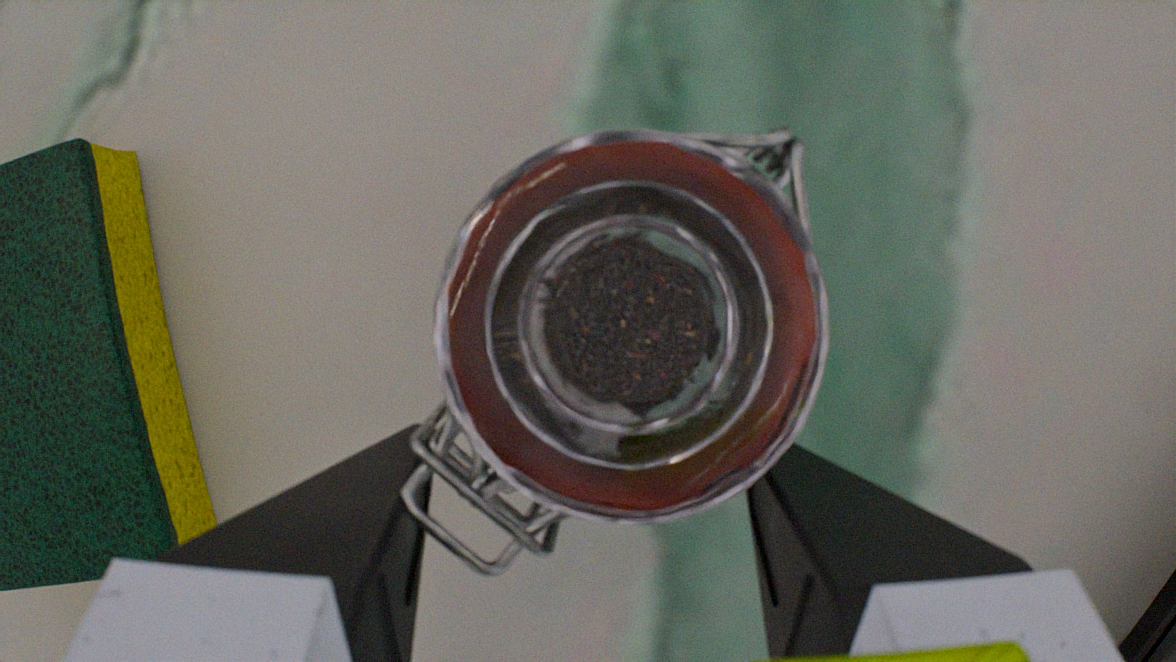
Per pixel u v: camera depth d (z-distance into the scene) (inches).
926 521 3.98
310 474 7.90
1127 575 8.17
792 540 4.02
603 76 7.68
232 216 7.71
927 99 7.75
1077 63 7.74
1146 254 7.91
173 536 6.86
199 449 7.86
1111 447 8.05
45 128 7.59
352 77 7.63
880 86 7.73
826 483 4.49
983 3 7.68
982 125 7.78
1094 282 7.91
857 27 7.69
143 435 6.74
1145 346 7.98
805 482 4.50
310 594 2.76
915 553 3.64
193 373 7.81
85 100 7.58
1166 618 7.77
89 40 7.53
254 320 7.78
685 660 8.11
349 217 7.73
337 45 7.61
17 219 6.40
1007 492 8.05
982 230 7.85
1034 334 7.94
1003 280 7.89
